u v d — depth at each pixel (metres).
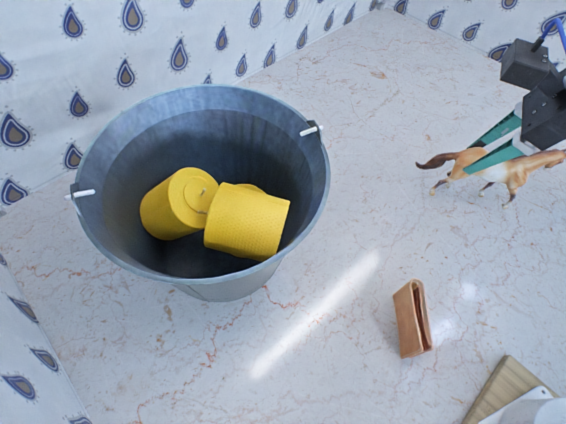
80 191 0.399
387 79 0.910
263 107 0.512
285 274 0.596
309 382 0.504
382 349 0.532
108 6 0.549
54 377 0.458
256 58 0.872
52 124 0.611
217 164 0.619
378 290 0.585
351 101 0.856
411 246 0.634
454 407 0.492
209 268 0.591
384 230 0.651
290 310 0.561
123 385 0.494
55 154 0.653
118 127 0.469
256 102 0.513
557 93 0.472
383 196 0.696
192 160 0.596
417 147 0.775
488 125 0.823
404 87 0.894
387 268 0.608
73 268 0.590
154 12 0.608
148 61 0.663
